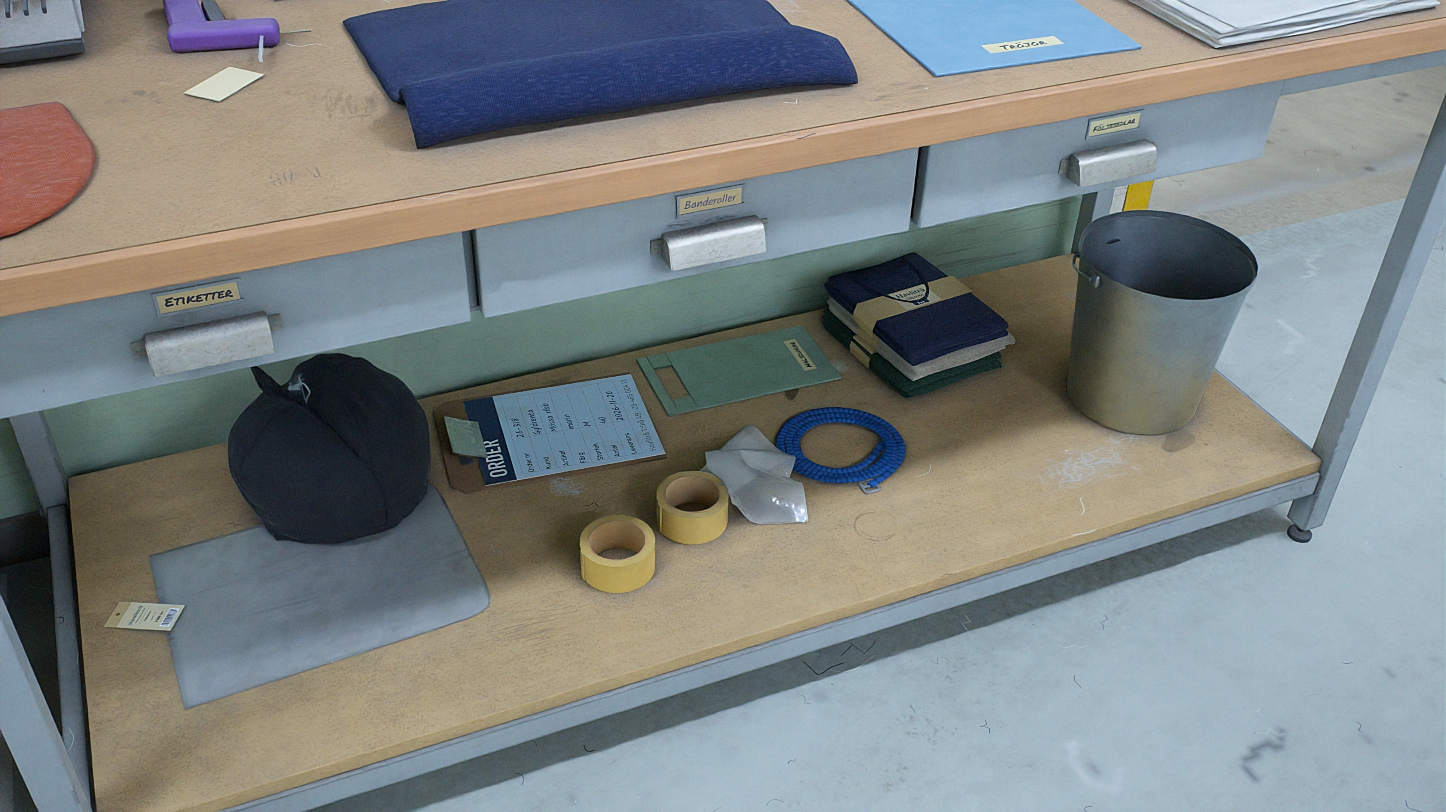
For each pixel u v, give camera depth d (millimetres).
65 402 1185
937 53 1445
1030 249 2584
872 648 1988
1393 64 1629
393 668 1713
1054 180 1506
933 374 2193
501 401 2146
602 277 1337
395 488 1850
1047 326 2360
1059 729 1878
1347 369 2004
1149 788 1804
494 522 1931
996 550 1911
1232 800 1792
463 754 1674
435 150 1250
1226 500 2046
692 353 2263
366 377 1851
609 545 1890
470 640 1753
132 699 1664
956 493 2005
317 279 1214
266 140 1258
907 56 1447
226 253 1128
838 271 2423
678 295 2309
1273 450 2104
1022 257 2588
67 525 1941
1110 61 1449
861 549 1906
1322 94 3557
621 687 1730
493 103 1247
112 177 1195
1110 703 1917
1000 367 2249
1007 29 1502
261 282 1194
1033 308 2404
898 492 2004
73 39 1374
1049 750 1849
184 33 1393
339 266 1215
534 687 1694
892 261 2346
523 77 1255
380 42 1418
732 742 1847
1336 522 2232
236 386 2070
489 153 1248
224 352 1192
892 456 2061
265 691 1679
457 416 2115
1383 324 1924
